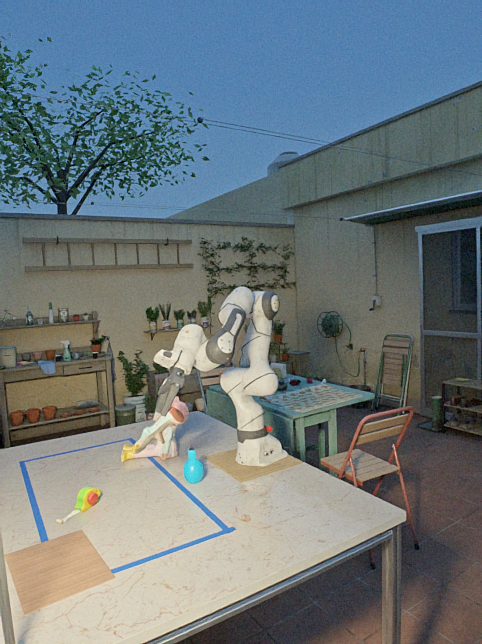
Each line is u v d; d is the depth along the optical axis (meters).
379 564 2.343
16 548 1.256
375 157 5.077
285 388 3.347
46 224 4.780
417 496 3.073
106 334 5.185
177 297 5.653
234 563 1.154
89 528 1.359
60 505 1.517
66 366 4.482
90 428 5.031
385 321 5.306
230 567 1.138
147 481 1.691
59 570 1.141
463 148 4.168
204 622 1.020
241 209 7.790
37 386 4.798
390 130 4.866
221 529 1.326
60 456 1.991
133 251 5.319
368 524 1.310
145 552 1.220
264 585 1.092
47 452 2.048
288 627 1.930
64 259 4.897
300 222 6.479
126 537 1.301
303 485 1.596
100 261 5.112
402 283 5.053
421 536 2.580
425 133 4.502
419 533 2.614
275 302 1.806
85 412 4.636
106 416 5.221
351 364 5.841
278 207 6.892
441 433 4.312
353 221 5.072
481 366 4.272
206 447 2.034
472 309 4.398
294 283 6.627
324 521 1.342
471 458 3.666
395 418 2.428
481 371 4.276
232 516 1.400
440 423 4.398
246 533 1.297
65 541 1.281
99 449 2.064
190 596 1.032
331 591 2.153
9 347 4.272
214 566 1.145
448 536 2.559
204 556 1.191
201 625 1.013
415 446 4.014
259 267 6.313
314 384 3.500
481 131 4.004
